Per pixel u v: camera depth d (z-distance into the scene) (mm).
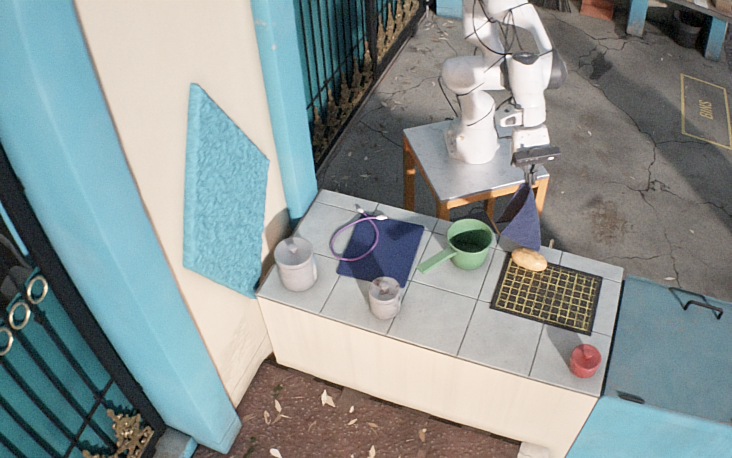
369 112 3663
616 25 4337
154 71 1219
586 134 3492
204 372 1674
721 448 1578
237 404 2052
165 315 1422
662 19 4376
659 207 3106
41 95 885
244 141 1607
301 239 1820
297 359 2087
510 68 1551
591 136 3480
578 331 1717
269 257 2011
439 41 4157
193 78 1359
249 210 1740
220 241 1626
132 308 1340
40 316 1288
